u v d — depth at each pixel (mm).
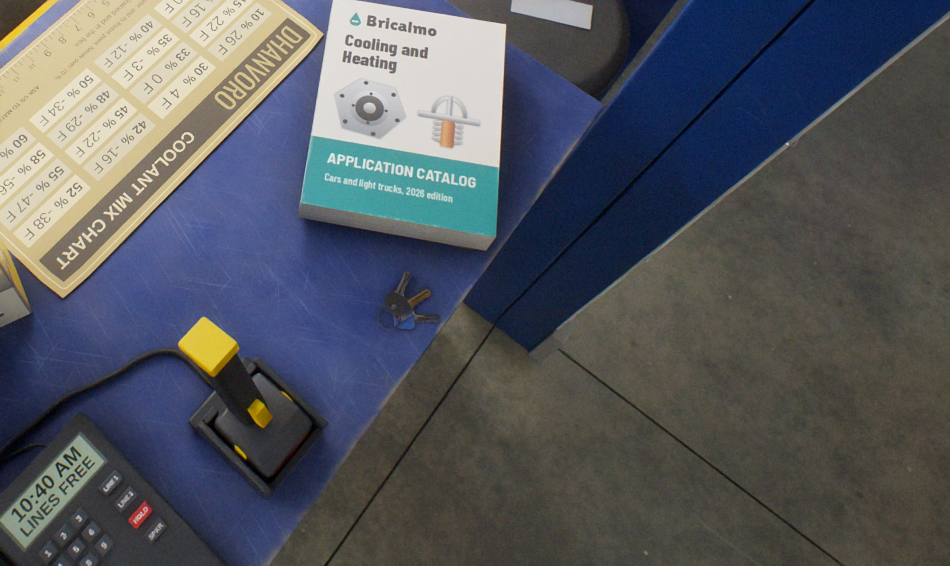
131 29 1191
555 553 1804
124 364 985
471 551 1802
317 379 982
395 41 1125
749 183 2205
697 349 2007
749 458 1899
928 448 1916
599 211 1439
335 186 1029
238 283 1032
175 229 1061
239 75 1161
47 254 1041
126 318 1009
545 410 1937
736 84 1074
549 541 1814
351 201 1021
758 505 1855
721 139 1152
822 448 1912
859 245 2134
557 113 1148
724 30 1029
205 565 866
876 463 1900
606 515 1840
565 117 1145
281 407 902
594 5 1548
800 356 2005
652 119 1210
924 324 2046
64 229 1056
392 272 1042
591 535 1821
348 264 1046
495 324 2014
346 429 958
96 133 1117
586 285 1629
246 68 1167
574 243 1562
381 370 988
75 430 883
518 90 1163
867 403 1959
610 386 1964
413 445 1896
